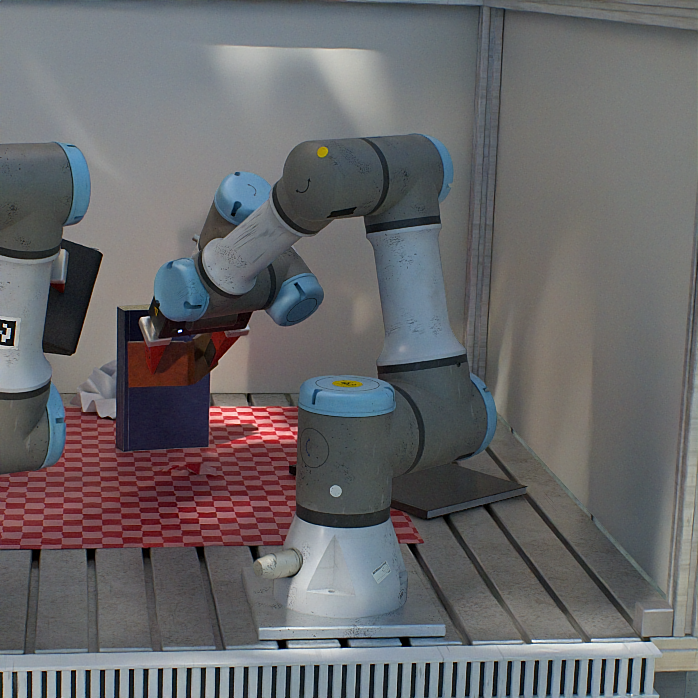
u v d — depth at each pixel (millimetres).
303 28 2481
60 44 2438
